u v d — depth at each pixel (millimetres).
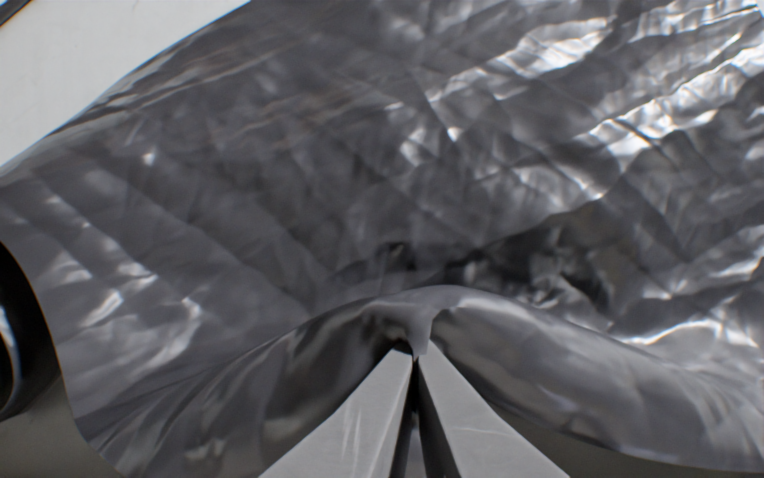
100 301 211
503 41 241
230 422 125
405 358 110
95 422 166
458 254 221
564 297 227
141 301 215
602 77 229
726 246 235
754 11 245
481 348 129
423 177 220
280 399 121
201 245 224
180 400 143
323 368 120
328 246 223
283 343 131
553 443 244
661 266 229
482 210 218
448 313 120
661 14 245
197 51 254
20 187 214
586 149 218
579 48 237
